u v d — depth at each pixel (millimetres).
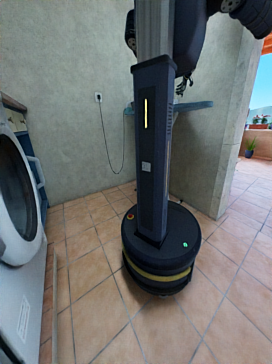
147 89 429
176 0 411
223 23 864
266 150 4358
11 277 354
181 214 837
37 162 612
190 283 725
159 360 485
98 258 869
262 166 3740
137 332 554
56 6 1077
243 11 440
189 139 1272
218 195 1123
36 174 1269
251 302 641
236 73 856
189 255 577
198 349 508
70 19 1152
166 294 633
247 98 915
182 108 953
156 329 562
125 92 1646
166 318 594
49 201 1418
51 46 1121
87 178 1620
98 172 1691
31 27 1021
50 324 484
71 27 1171
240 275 759
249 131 4656
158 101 421
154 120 446
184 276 622
